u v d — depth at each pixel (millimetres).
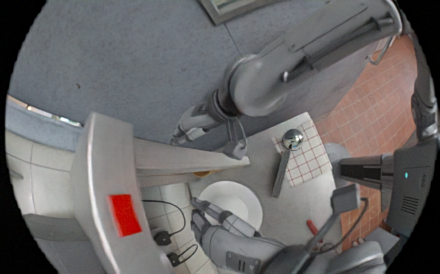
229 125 200
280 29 192
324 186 361
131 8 96
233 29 182
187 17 143
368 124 861
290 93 454
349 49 70
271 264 73
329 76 392
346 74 398
